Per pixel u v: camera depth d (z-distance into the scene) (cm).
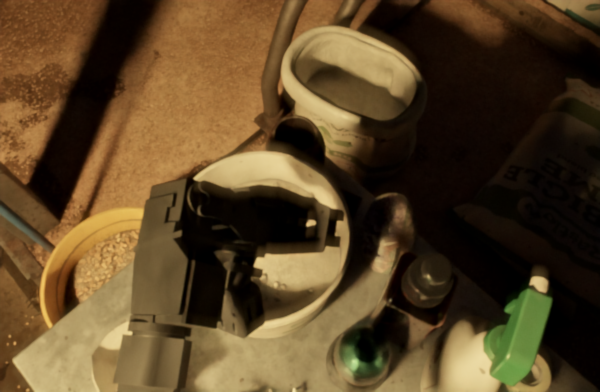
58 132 151.4
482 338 48.2
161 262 36.4
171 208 38.3
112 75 160.8
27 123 153.1
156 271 36.4
